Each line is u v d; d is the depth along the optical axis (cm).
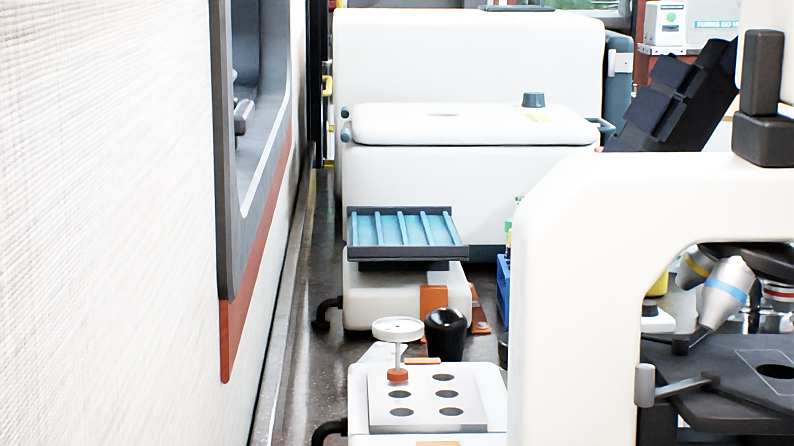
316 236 188.9
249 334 98.7
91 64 37.4
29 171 30.1
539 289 67.6
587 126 168.7
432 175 165.6
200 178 65.1
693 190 66.8
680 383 68.1
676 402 68.8
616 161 69.6
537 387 68.8
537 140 165.9
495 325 144.9
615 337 68.4
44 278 31.6
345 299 139.0
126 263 43.1
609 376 68.9
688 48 485.1
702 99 127.7
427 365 105.4
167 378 53.2
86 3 36.9
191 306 61.3
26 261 29.8
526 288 67.9
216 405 73.5
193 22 62.7
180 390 57.4
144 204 47.0
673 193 66.8
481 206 167.0
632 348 68.6
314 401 120.2
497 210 167.2
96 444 38.3
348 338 139.6
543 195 69.8
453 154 165.3
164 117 52.3
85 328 36.5
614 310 68.1
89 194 37.0
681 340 75.0
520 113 180.9
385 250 138.0
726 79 127.6
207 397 68.7
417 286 140.3
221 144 71.5
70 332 34.5
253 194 91.4
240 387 90.4
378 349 135.3
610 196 66.6
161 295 51.3
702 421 65.9
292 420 115.4
